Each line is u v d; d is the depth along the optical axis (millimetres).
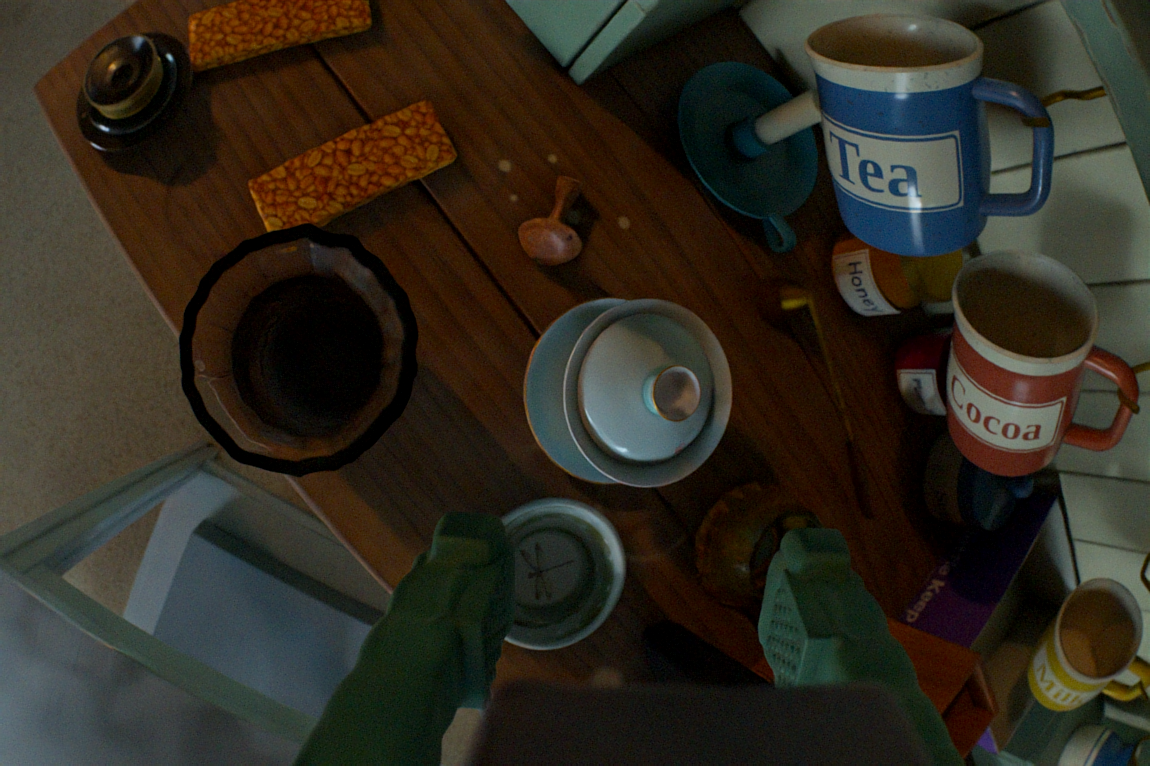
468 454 384
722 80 421
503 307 388
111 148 291
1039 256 252
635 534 420
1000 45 275
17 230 938
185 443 1094
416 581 130
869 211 248
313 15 326
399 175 350
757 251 444
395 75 359
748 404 445
